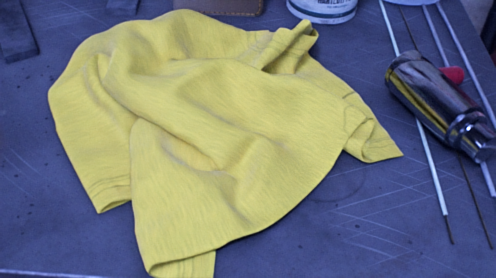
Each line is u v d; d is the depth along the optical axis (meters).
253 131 0.435
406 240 0.376
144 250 0.349
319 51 0.530
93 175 0.397
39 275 0.346
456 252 0.369
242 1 0.558
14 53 0.499
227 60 0.446
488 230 0.383
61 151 0.424
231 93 0.443
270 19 0.568
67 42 0.528
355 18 0.576
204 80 0.435
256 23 0.561
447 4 0.609
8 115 0.451
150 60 0.451
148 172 0.384
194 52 0.491
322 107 0.439
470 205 0.400
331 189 0.407
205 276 0.348
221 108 0.436
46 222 0.375
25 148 0.424
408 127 0.458
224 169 0.403
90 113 0.451
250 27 0.556
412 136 0.451
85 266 0.351
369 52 0.533
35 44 0.512
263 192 0.387
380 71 0.512
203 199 0.366
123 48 0.436
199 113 0.410
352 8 0.567
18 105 0.460
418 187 0.411
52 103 0.459
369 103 0.478
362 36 0.553
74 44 0.526
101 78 0.443
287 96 0.438
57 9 0.571
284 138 0.435
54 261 0.352
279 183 0.395
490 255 0.367
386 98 0.484
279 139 0.433
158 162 0.383
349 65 0.516
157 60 0.459
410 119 0.466
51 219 0.377
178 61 0.456
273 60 0.469
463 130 0.413
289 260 0.362
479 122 0.414
